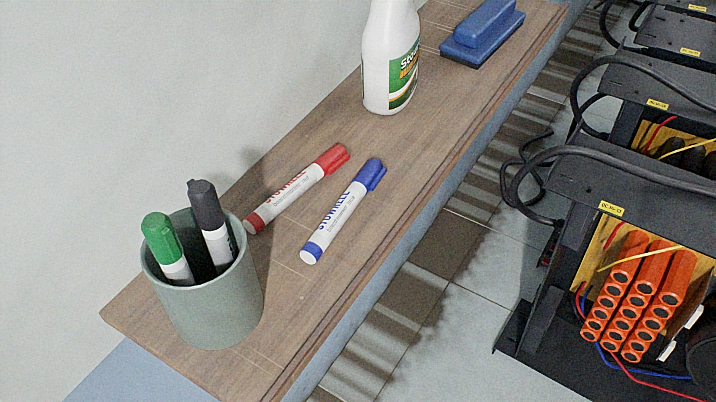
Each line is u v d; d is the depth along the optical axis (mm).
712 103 860
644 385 1057
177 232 459
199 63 486
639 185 775
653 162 802
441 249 1312
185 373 459
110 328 522
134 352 578
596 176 788
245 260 430
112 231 476
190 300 414
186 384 689
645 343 911
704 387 893
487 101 670
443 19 790
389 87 624
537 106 1635
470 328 1177
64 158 408
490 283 1247
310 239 523
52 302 451
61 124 396
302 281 512
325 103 677
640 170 761
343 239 542
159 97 462
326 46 645
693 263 847
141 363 595
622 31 1871
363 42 603
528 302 1180
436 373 1115
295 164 611
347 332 1138
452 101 672
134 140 458
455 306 1212
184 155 515
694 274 878
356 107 670
